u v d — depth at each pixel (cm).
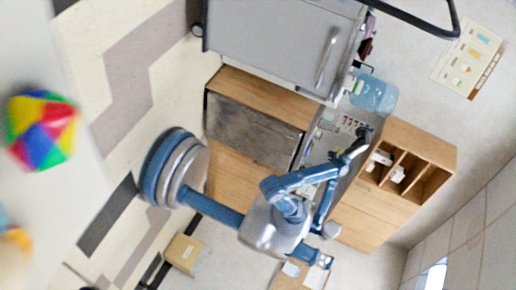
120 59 150.2
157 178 218.2
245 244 213.2
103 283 224.3
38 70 26.7
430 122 263.2
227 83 270.0
